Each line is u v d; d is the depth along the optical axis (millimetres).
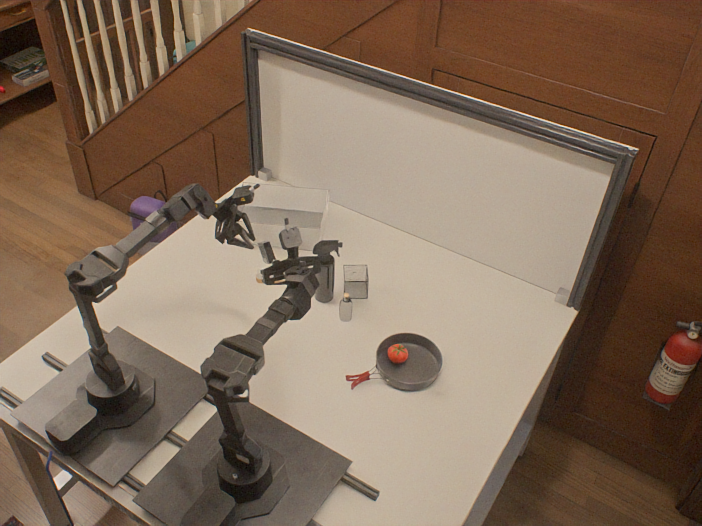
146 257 2334
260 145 2616
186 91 2971
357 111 2288
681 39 1789
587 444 2791
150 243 3411
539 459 2734
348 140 2380
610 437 2700
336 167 2482
